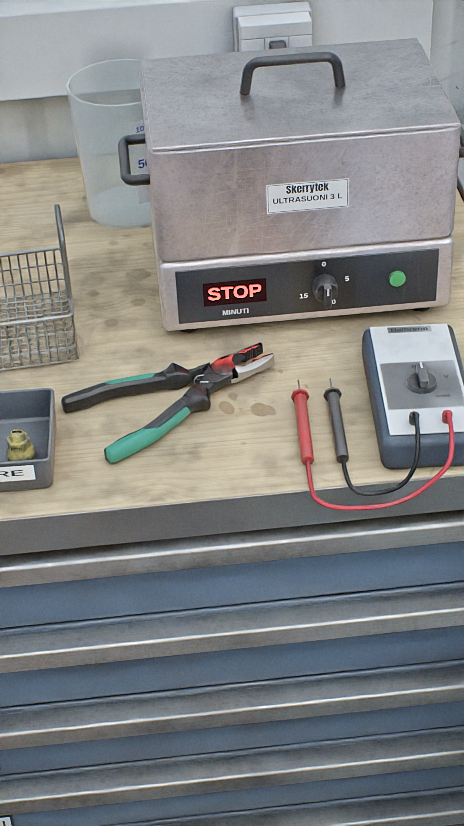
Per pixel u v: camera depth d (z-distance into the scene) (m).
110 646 1.268
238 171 1.235
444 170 1.256
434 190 1.268
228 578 1.265
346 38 1.535
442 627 1.337
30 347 1.345
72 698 1.346
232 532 1.217
